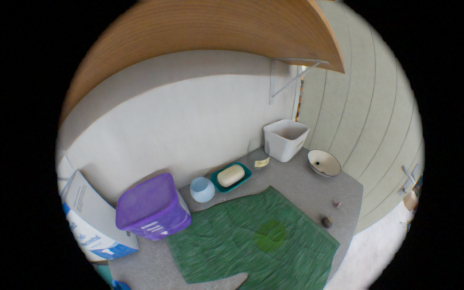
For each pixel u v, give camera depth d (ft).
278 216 0.780
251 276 0.427
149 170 0.741
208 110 0.853
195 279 0.381
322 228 0.613
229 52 0.651
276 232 0.677
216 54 0.610
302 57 0.626
